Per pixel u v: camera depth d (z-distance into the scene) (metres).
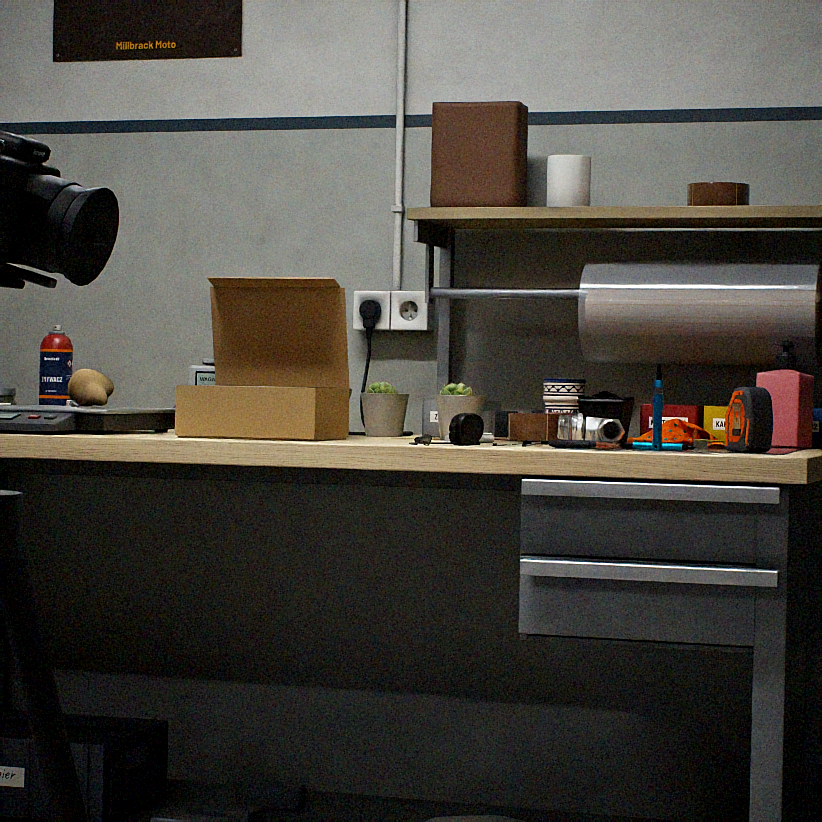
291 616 4.247
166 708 4.331
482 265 4.123
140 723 4.049
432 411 3.933
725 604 3.243
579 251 4.064
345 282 4.209
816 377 3.929
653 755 4.025
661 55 4.014
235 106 4.279
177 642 4.323
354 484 4.110
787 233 3.944
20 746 3.800
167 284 4.326
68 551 4.397
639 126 4.028
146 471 4.244
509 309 4.107
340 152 4.211
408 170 4.168
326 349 3.670
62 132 4.397
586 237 4.060
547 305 4.084
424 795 4.164
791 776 3.946
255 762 4.272
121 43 4.352
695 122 3.995
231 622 4.287
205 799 4.050
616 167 4.042
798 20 3.936
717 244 3.984
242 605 4.279
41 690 1.415
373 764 4.196
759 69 3.958
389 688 4.185
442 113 3.946
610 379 4.047
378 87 4.187
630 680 4.038
